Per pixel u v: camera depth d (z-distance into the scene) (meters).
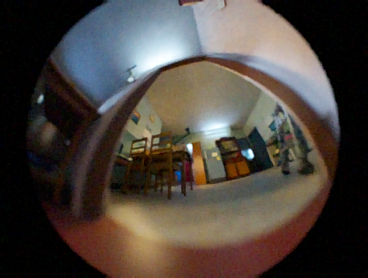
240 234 0.096
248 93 2.127
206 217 0.251
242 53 0.360
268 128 2.018
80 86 1.197
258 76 0.289
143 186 1.493
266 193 0.285
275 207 0.126
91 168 0.184
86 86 1.315
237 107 2.734
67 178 0.159
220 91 2.199
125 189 0.686
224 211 0.273
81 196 0.121
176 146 1.203
